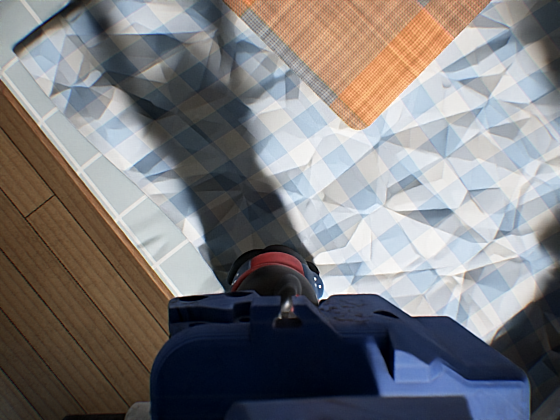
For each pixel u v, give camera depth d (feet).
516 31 0.680
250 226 0.708
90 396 3.405
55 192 3.306
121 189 0.712
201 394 0.240
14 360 3.399
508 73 0.684
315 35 0.682
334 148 0.698
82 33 0.694
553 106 0.686
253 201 0.705
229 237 0.710
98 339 3.374
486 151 0.693
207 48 0.692
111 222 0.823
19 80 0.704
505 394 0.239
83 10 0.691
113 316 3.359
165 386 0.239
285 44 0.684
